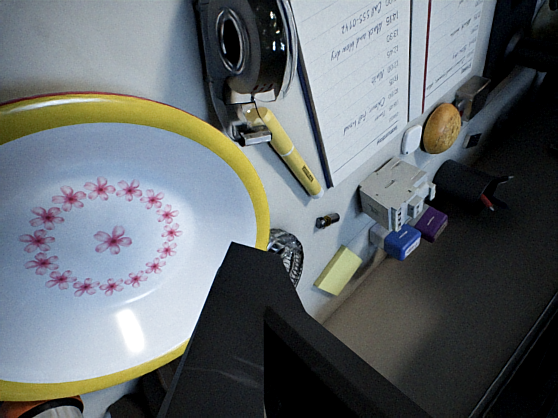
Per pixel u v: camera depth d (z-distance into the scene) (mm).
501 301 558
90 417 316
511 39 507
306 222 399
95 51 179
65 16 164
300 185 356
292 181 344
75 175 198
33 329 214
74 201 205
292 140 314
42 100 140
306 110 307
